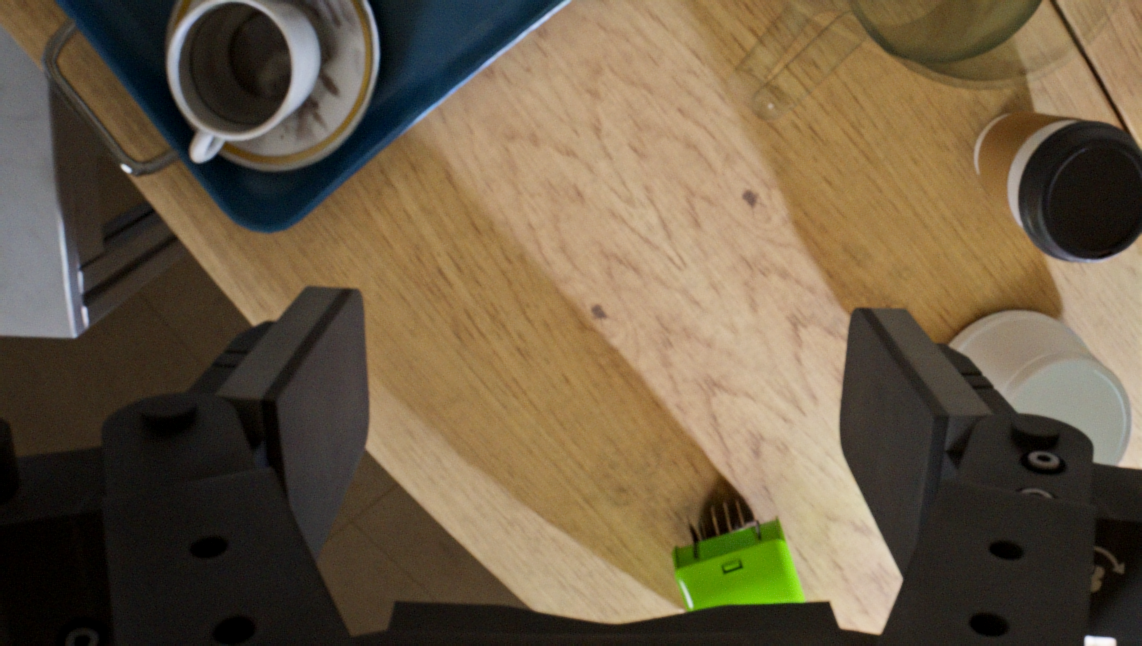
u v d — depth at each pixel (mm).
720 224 501
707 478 535
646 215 489
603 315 495
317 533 92
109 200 1018
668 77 474
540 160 466
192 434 70
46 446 1057
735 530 541
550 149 466
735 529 545
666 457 525
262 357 88
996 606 59
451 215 460
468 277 470
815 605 68
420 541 1251
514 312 481
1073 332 558
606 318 496
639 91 472
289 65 405
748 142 494
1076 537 68
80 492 66
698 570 466
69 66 383
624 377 507
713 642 61
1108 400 501
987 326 540
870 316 128
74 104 364
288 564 50
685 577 464
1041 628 57
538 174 468
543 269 480
